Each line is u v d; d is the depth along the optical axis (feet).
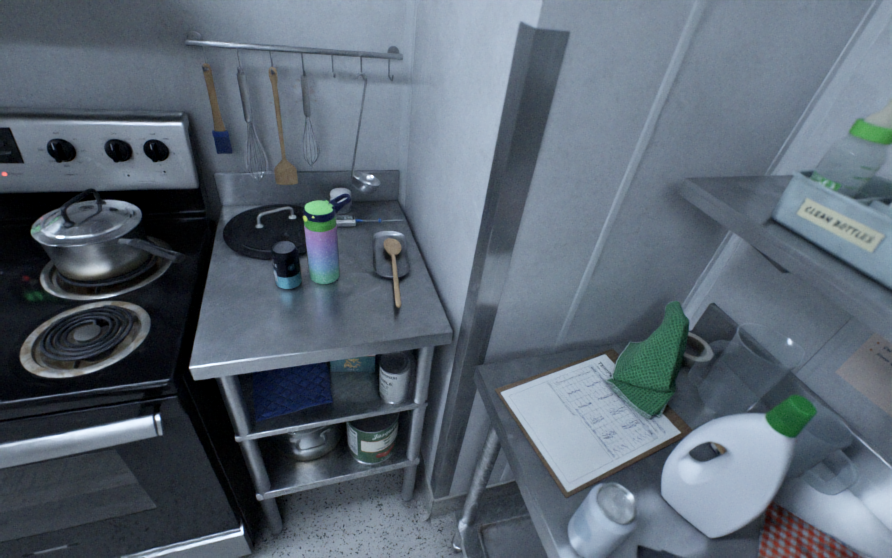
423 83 3.433
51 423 2.426
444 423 3.802
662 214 2.738
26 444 2.260
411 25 3.532
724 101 2.308
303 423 3.461
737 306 3.131
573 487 2.282
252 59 3.373
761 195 2.214
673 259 3.077
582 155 2.260
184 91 3.376
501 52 2.098
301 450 3.823
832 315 2.557
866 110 2.312
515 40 1.955
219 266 3.321
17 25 2.862
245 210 3.984
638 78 2.067
